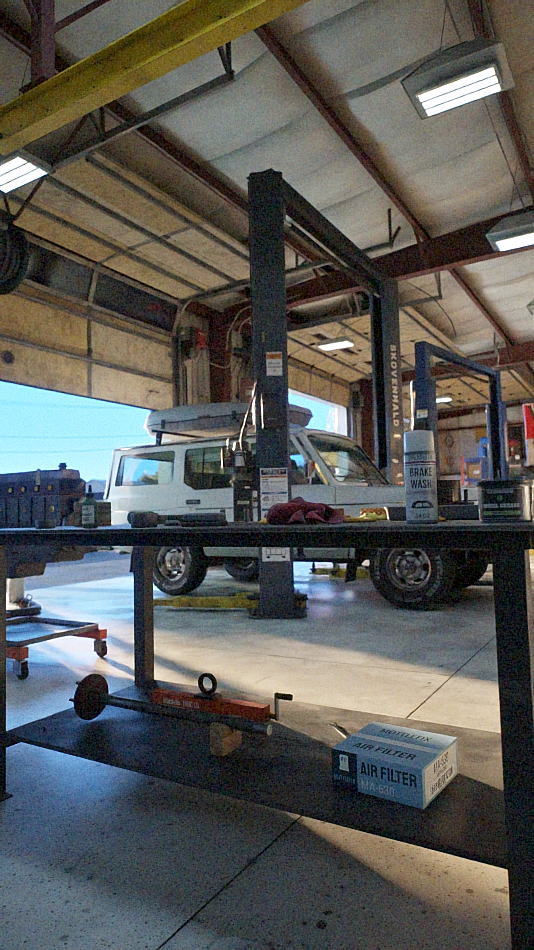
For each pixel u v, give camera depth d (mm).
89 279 8986
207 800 1926
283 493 5333
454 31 5486
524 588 1153
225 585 7746
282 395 5391
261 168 7141
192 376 10969
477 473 21715
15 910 1407
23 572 3846
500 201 8505
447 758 1544
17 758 2303
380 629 4627
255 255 5481
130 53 2648
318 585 7501
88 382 8523
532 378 19818
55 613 5803
